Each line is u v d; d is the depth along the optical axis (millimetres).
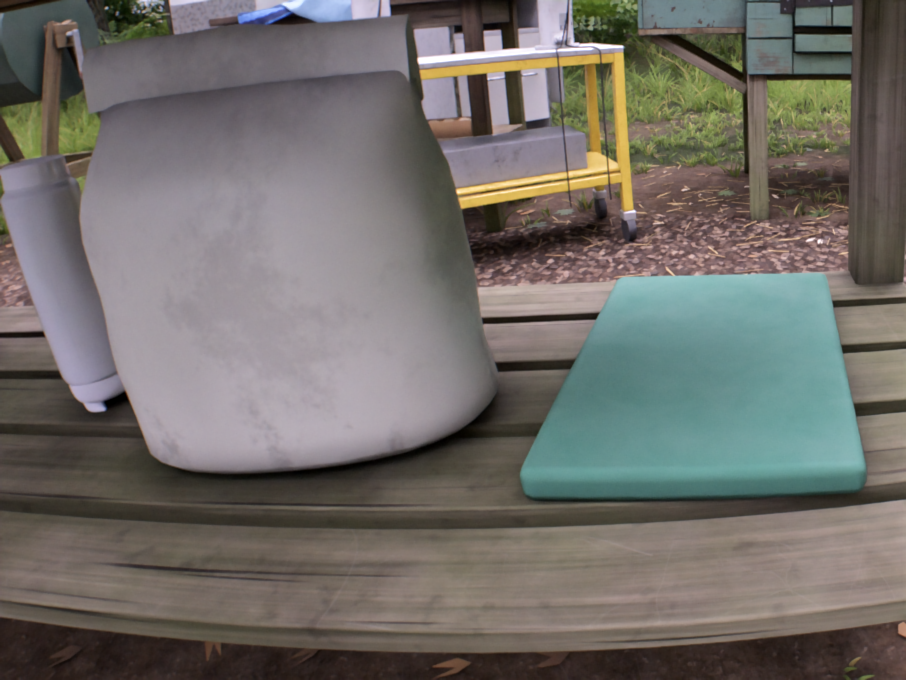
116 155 335
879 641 700
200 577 314
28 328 570
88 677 475
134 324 343
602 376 539
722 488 437
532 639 331
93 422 432
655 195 2409
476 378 491
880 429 533
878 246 803
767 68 1979
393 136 411
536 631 330
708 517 452
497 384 532
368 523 403
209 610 294
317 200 374
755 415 497
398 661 605
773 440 468
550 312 712
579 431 465
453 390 468
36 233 381
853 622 369
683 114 4258
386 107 409
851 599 368
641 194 2419
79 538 315
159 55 356
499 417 519
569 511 429
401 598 334
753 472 439
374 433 427
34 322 586
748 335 619
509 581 359
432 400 452
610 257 1801
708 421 487
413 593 339
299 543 359
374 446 429
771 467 442
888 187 780
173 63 361
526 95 2640
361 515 400
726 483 436
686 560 391
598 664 645
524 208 2236
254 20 1572
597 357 568
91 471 376
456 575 358
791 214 2221
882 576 386
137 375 358
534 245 1876
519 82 2201
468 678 603
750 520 429
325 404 405
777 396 523
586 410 491
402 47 415
